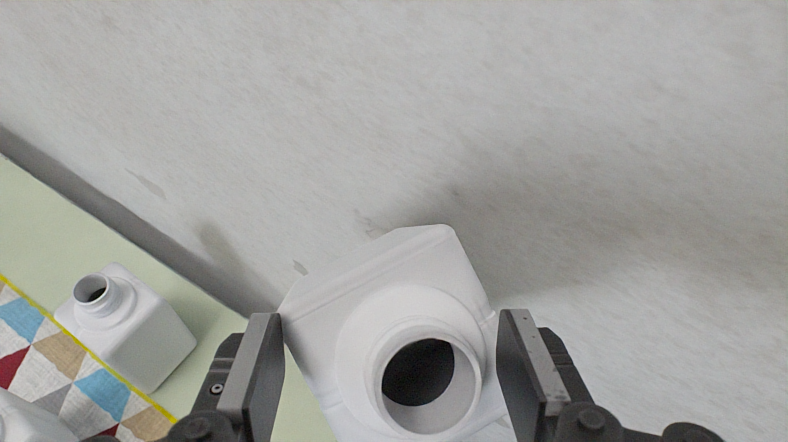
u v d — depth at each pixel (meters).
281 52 0.203
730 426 0.211
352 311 0.141
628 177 0.152
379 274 0.143
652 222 0.159
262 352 0.120
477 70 0.155
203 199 0.380
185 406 0.418
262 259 0.402
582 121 0.147
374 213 0.252
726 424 0.212
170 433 0.097
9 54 0.400
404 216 0.238
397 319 0.137
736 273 0.154
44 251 0.496
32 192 0.536
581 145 0.153
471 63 0.155
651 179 0.148
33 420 0.335
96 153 0.457
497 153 0.176
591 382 0.250
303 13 0.180
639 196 0.154
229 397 0.107
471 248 0.226
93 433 0.402
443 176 0.201
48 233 0.508
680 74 0.122
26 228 0.510
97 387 0.423
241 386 0.110
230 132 0.277
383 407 0.116
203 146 0.311
